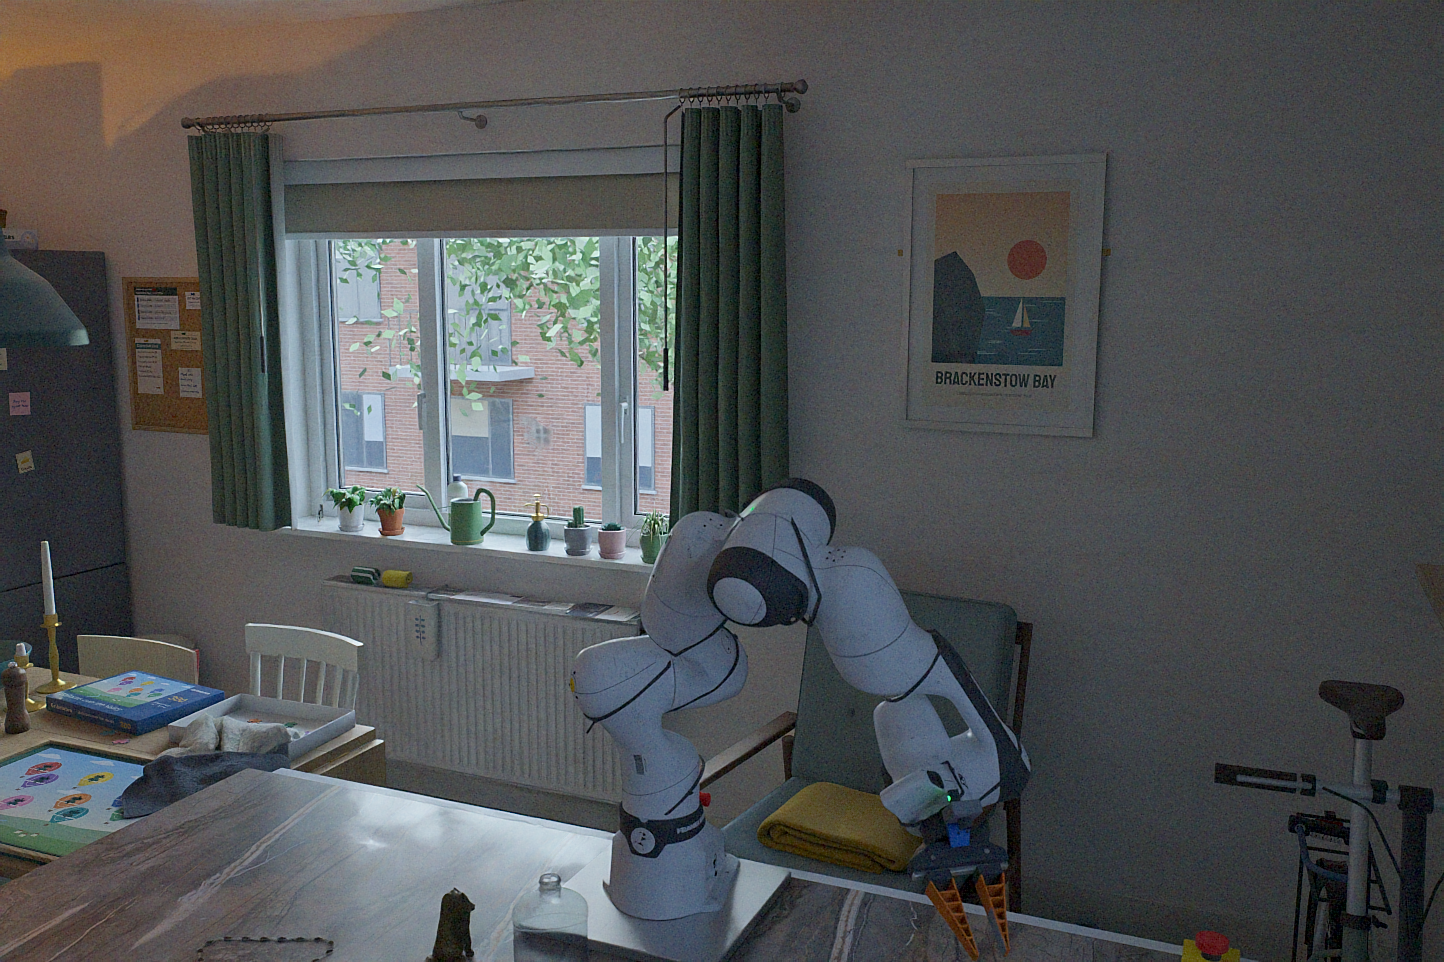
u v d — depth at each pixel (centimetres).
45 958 165.3
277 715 289.3
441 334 425.4
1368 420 299.8
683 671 169.8
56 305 254.3
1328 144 295.0
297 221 428.5
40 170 463.1
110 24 412.2
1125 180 313.9
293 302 441.4
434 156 398.6
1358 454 301.7
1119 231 316.2
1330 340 300.6
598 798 387.7
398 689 413.1
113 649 330.3
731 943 167.0
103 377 454.0
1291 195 299.6
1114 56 310.9
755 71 348.4
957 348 335.5
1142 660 328.8
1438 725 303.0
